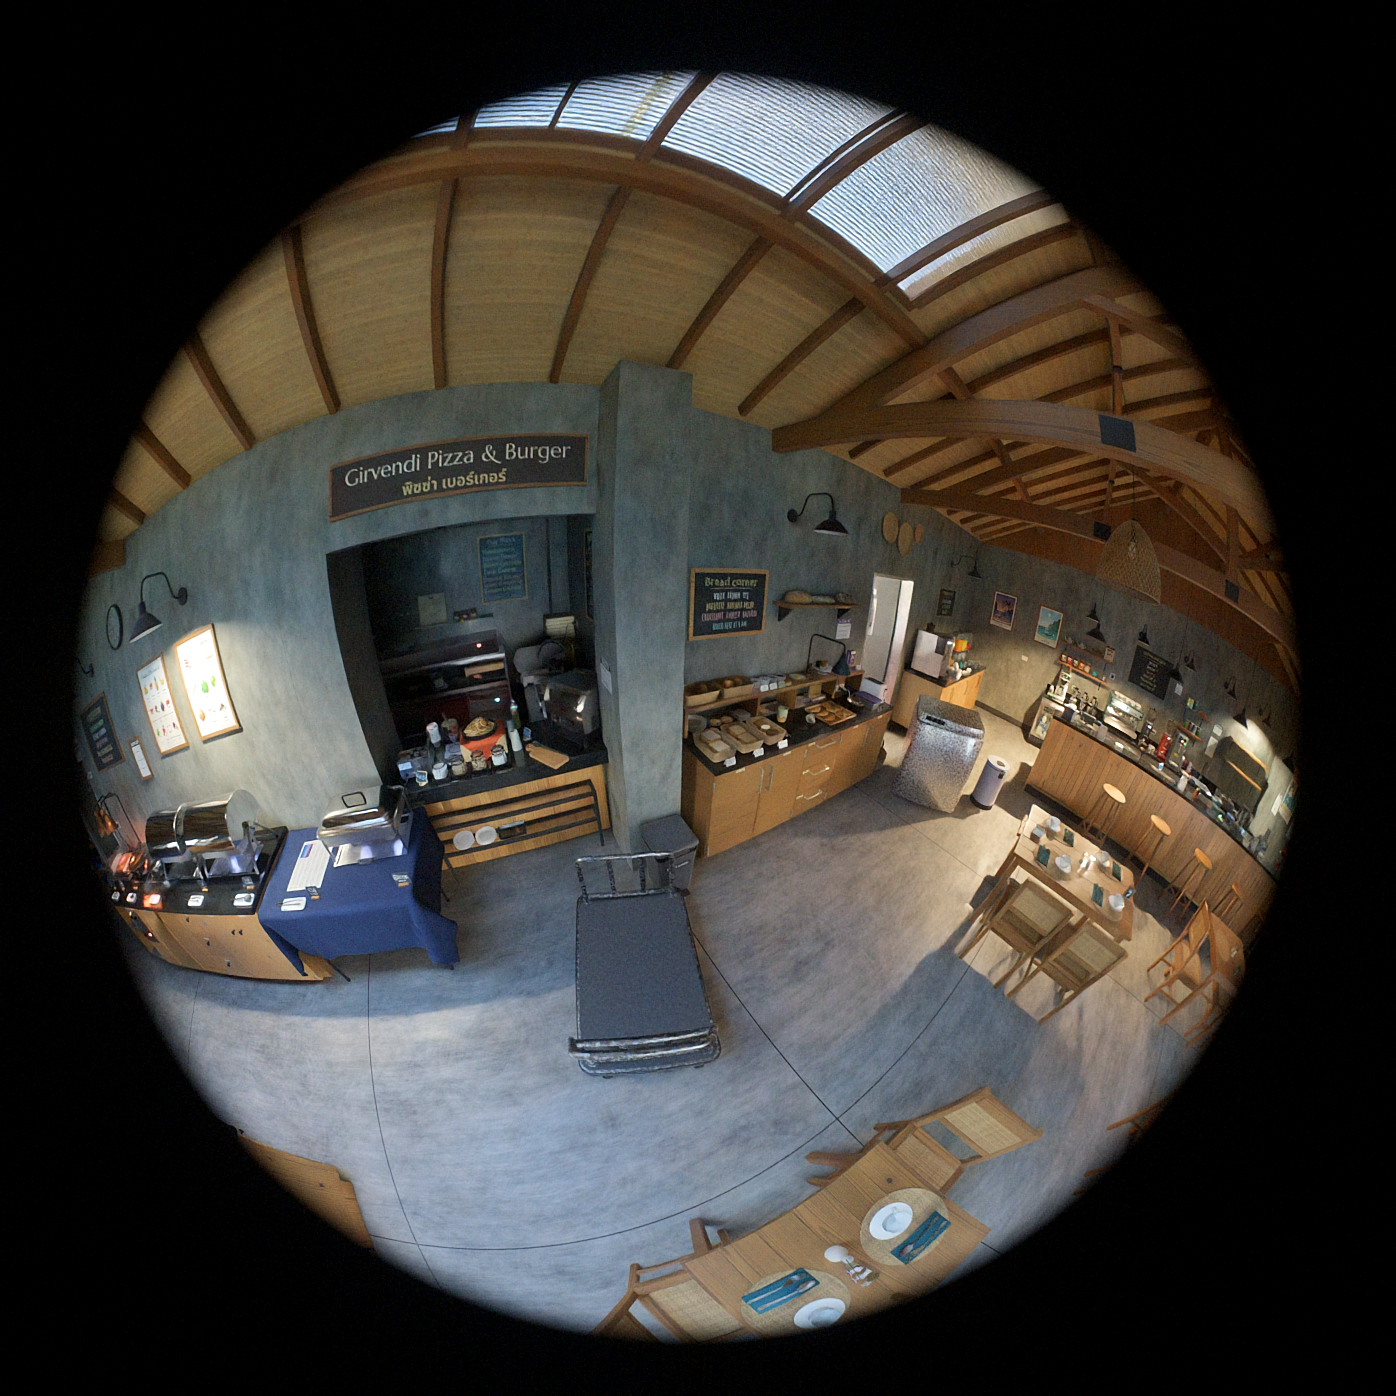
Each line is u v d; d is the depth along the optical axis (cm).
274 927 70.6
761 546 245.9
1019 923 128.2
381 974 127.1
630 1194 52.8
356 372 62.6
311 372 42.9
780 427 201.7
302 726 121.1
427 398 99.8
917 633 421.5
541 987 155.3
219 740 80.0
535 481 147.7
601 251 55.9
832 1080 106.2
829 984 161.4
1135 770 163.0
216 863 61.1
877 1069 105.7
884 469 263.7
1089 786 223.0
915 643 427.7
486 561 355.0
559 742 236.5
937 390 141.8
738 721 257.8
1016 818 269.6
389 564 292.2
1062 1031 68.8
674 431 142.2
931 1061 99.1
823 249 52.9
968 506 240.7
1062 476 187.0
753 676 291.2
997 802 298.3
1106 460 123.2
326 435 75.9
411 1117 55.9
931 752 284.9
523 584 389.4
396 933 116.5
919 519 337.5
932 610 426.5
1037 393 101.3
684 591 181.4
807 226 45.9
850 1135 74.2
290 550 88.9
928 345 91.0
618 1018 125.3
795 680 296.3
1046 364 70.2
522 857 246.6
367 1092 54.3
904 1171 28.4
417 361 79.6
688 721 261.7
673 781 229.4
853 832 282.4
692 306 97.6
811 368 143.3
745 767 229.0
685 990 141.6
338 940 96.6
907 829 279.7
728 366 143.2
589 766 230.6
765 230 45.6
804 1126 84.8
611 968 150.4
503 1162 54.4
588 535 279.9
